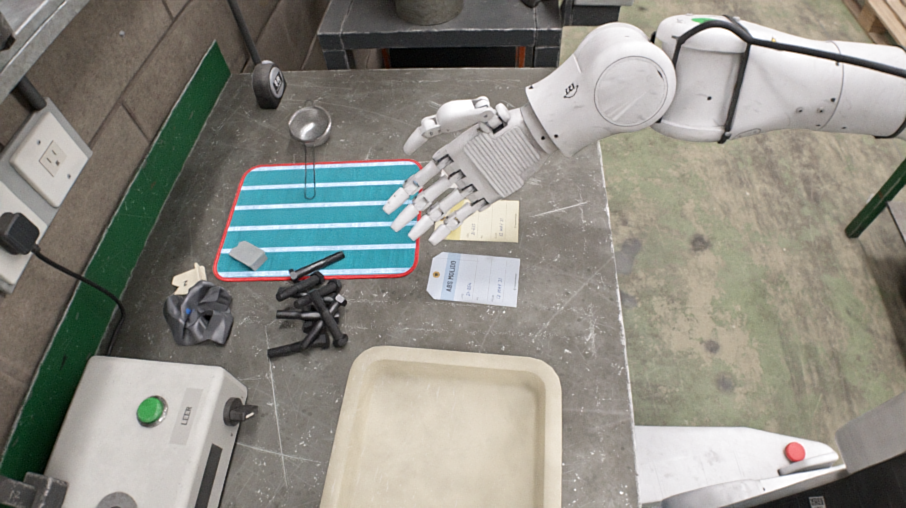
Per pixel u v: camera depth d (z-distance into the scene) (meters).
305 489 0.533
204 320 0.633
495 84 0.891
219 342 0.623
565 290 0.649
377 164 0.796
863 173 1.811
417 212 0.523
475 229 0.712
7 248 0.487
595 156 0.777
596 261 0.670
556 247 0.687
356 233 0.721
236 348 0.634
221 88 0.937
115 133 0.685
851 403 1.339
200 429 0.493
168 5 0.781
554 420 0.523
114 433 0.493
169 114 0.788
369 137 0.836
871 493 0.387
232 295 0.679
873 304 1.505
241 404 0.551
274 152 0.832
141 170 0.725
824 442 1.289
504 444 0.543
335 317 0.629
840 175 1.812
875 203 1.506
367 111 0.874
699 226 1.724
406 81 0.913
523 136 0.467
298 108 0.892
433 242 0.534
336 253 0.689
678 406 1.387
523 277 0.664
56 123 0.554
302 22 1.348
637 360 1.472
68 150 0.576
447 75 0.915
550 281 0.658
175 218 0.766
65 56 0.580
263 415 0.583
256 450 0.560
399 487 0.525
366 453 0.547
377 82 0.918
